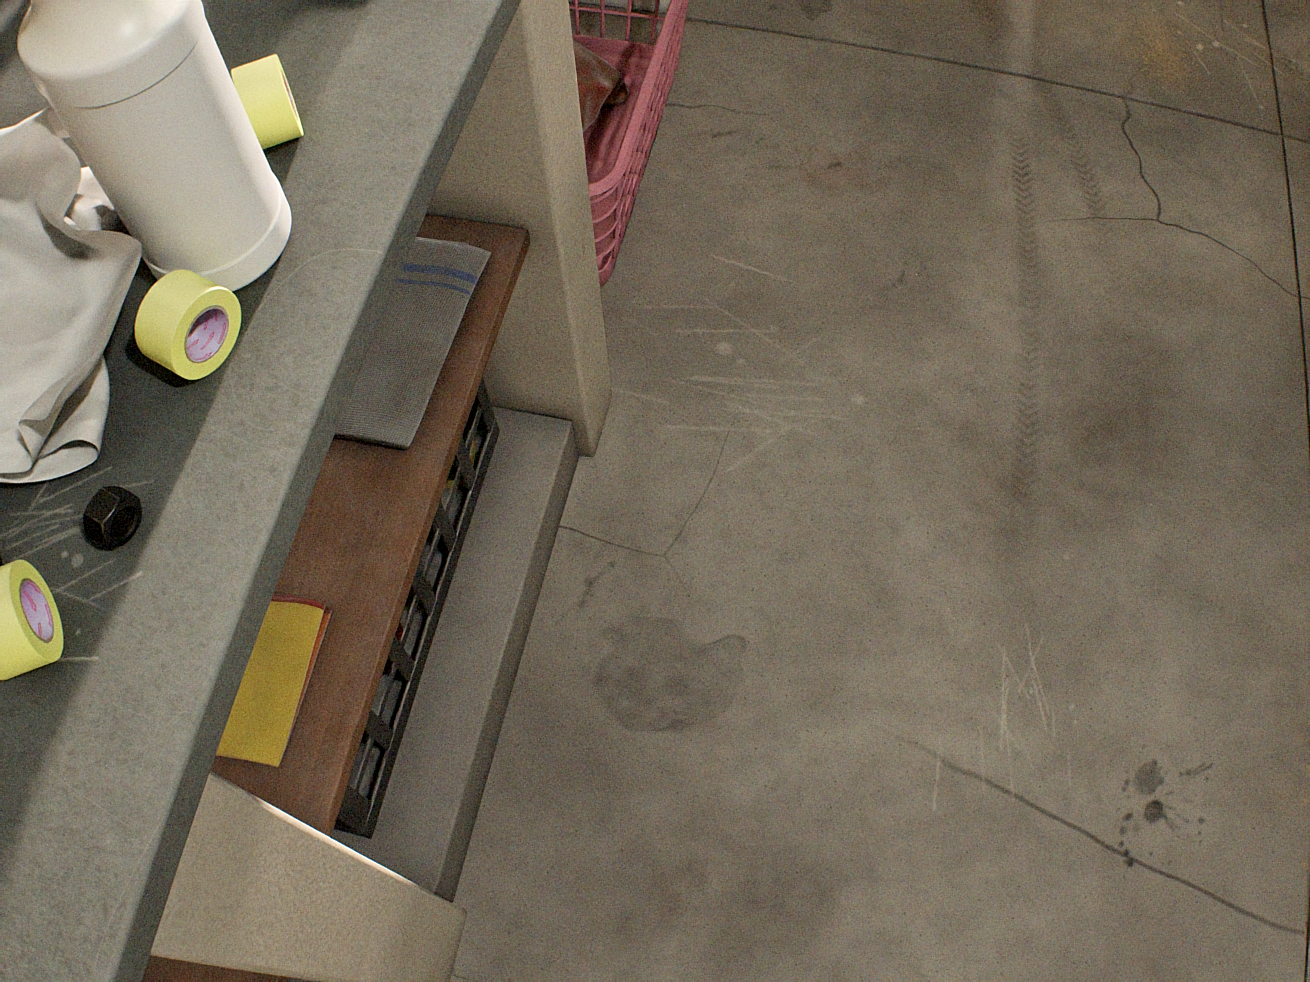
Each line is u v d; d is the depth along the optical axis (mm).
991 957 1180
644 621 1361
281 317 533
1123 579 1375
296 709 843
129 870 418
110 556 478
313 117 593
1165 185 1661
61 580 473
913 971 1177
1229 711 1296
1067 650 1336
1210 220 1631
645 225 1626
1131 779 1264
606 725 1305
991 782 1268
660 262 1596
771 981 1175
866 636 1349
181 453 501
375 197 565
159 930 512
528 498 1323
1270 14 1853
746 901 1214
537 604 1372
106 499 463
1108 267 1589
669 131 1708
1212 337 1535
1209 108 1739
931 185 1657
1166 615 1353
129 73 407
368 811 1119
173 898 523
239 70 549
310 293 539
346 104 596
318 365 520
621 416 1486
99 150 440
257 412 510
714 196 1649
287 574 895
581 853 1240
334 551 904
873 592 1373
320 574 895
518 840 1247
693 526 1415
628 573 1388
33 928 406
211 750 461
